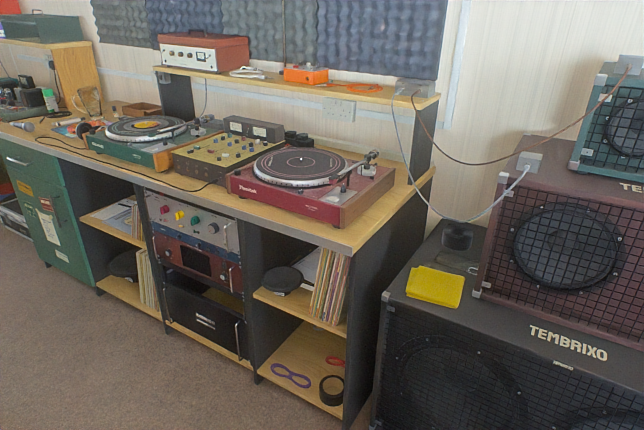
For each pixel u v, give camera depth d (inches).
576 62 51.80
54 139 75.05
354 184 51.27
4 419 63.51
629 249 40.83
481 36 56.07
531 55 53.96
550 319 45.69
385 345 54.99
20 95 92.62
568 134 55.28
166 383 69.31
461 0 55.64
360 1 61.74
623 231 40.46
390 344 55.54
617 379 39.75
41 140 74.47
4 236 109.33
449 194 67.29
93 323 81.48
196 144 62.77
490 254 48.32
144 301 81.07
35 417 63.80
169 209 63.36
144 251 75.33
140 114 86.64
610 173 40.69
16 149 79.48
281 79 66.77
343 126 72.58
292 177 50.49
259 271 60.76
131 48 93.05
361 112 69.02
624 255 41.03
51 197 76.52
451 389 50.99
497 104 58.32
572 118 54.34
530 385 46.74
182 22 80.85
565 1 50.05
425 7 57.70
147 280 76.88
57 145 72.26
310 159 55.90
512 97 57.00
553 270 46.09
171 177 60.72
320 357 69.94
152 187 60.05
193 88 87.93
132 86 98.05
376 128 69.43
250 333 64.12
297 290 61.44
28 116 91.30
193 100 85.65
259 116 81.56
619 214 38.71
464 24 56.00
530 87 55.43
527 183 41.24
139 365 72.55
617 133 41.09
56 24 90.47
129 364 72.73
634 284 41.86
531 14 52.26
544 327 45.70
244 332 65.93
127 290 84.90
